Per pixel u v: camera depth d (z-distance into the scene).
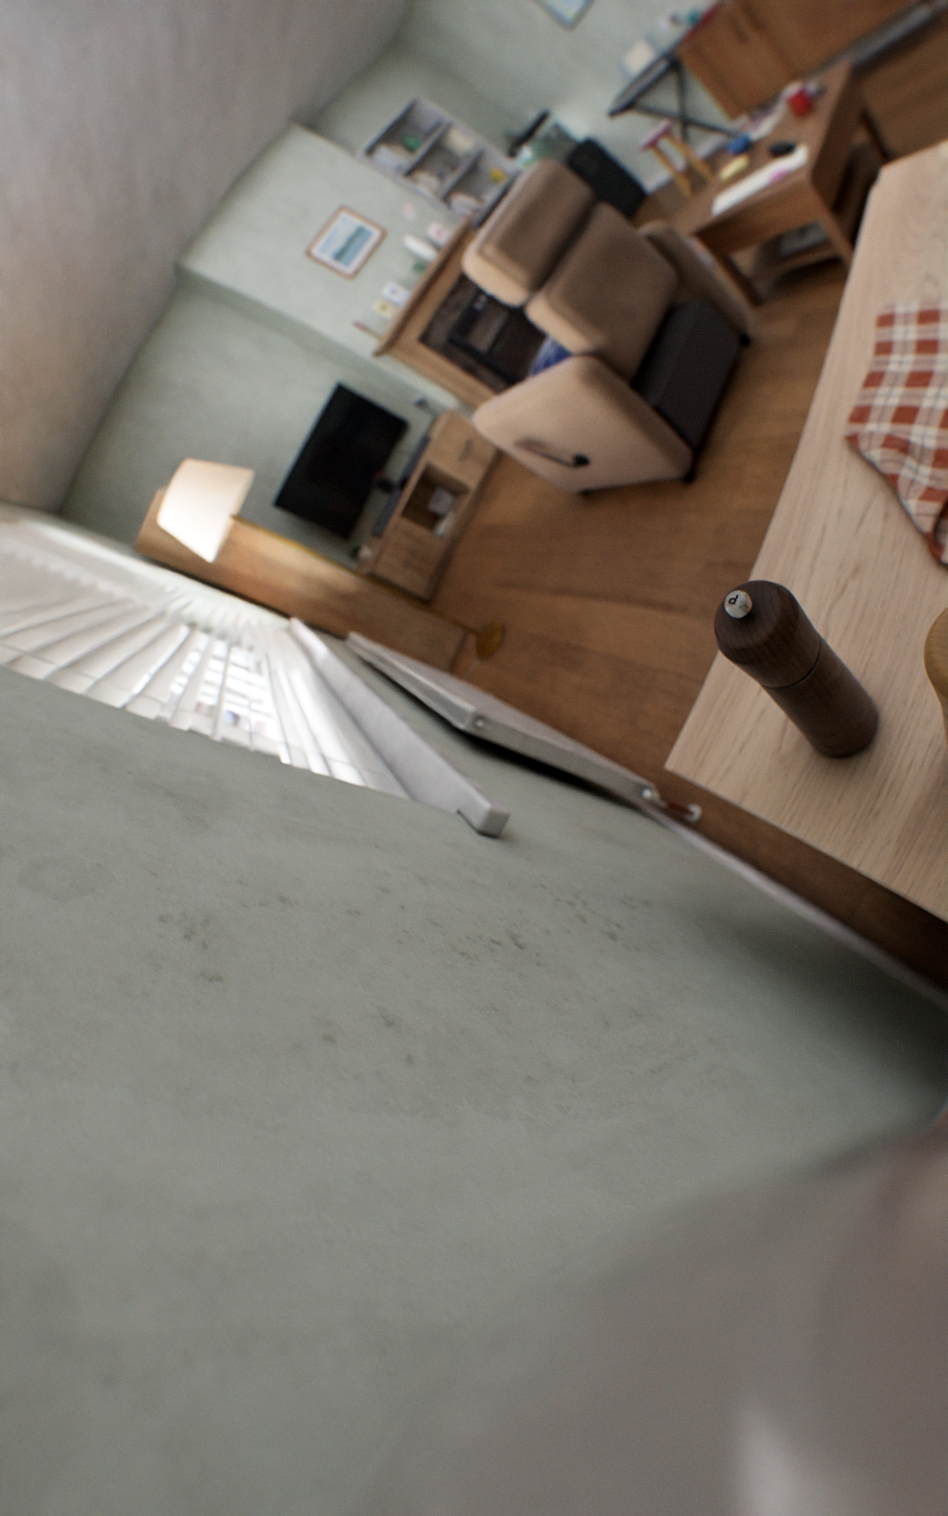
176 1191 0.079
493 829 0.463
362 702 0.843
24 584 0.637
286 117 1.595
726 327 1.336
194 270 1.903
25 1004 0.099
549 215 0.969
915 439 0.286
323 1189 0.098
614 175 2.452
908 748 0.264
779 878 0.961
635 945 0.358
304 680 1.034
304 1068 0.136
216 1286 0.062
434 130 1.988
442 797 0.525
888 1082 0.262
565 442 1.596
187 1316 0.053
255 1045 0.135
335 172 1.929
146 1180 0.077
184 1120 0.098
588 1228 0.111
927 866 0.234
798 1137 0.180
